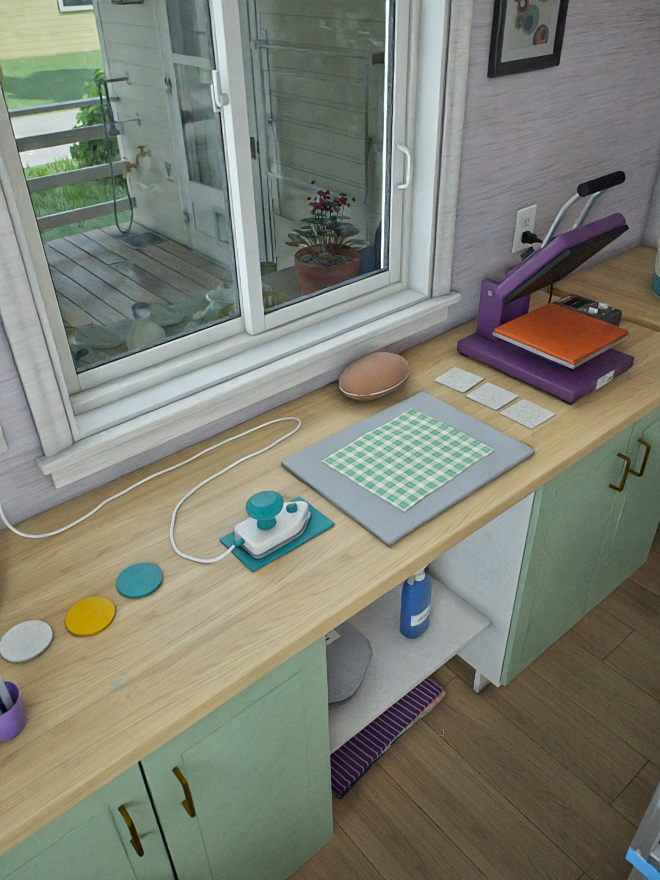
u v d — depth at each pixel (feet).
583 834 5.544
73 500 4.642
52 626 3.776
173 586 3.992
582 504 5.539
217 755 3.717
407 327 6.089
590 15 5.939
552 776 5.934
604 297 7.054
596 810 5.694
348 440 5.058
